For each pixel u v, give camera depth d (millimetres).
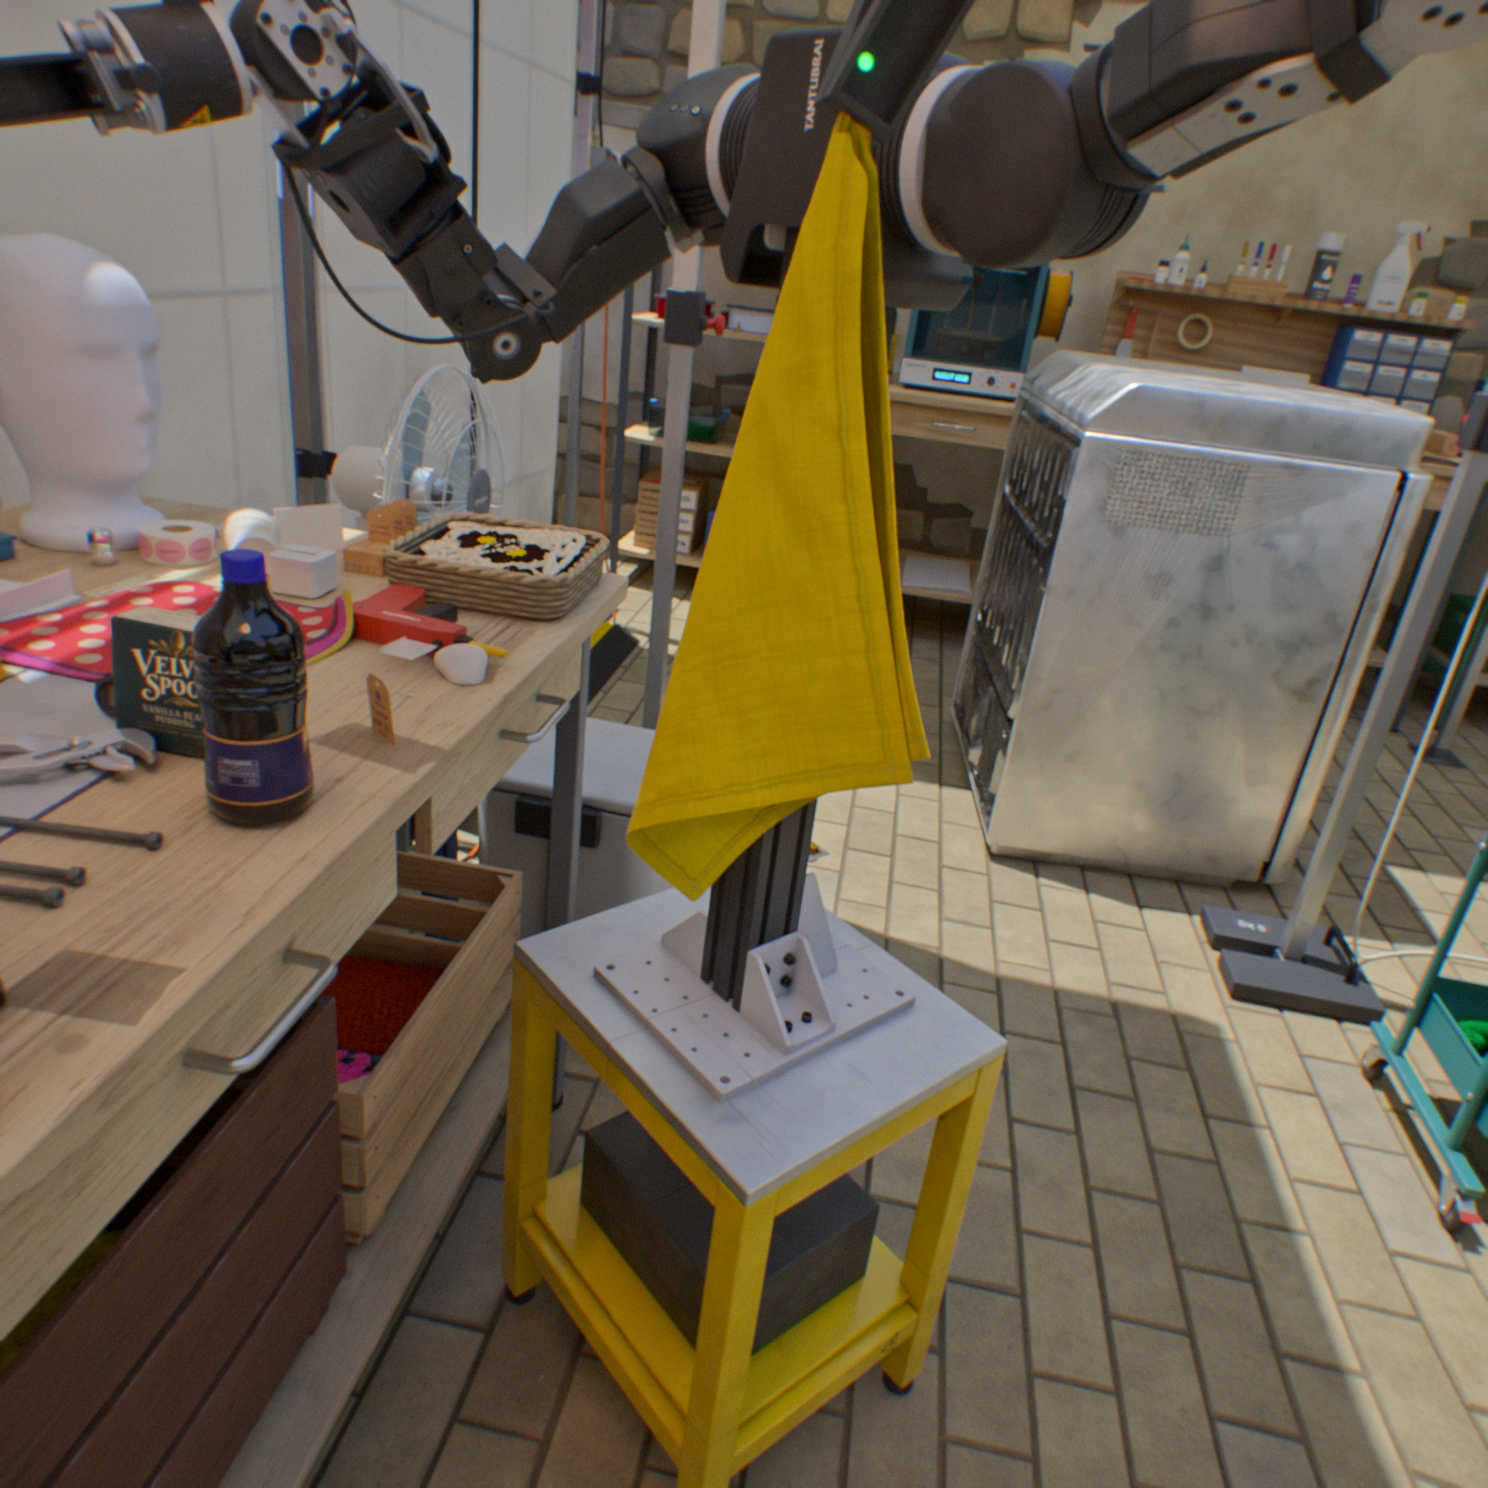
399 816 734
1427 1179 1581
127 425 1081
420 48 2039
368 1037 1265
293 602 1046
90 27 584
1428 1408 1256
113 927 571
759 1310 1019
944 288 734
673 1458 990
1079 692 2118
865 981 1046
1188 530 1979
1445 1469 1199
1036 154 585
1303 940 1987
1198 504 1960
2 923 564
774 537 401
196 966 551
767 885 947
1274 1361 1279
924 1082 943
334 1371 960
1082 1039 1779
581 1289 1106
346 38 655
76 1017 509
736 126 755
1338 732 2128
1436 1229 1496
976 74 606
